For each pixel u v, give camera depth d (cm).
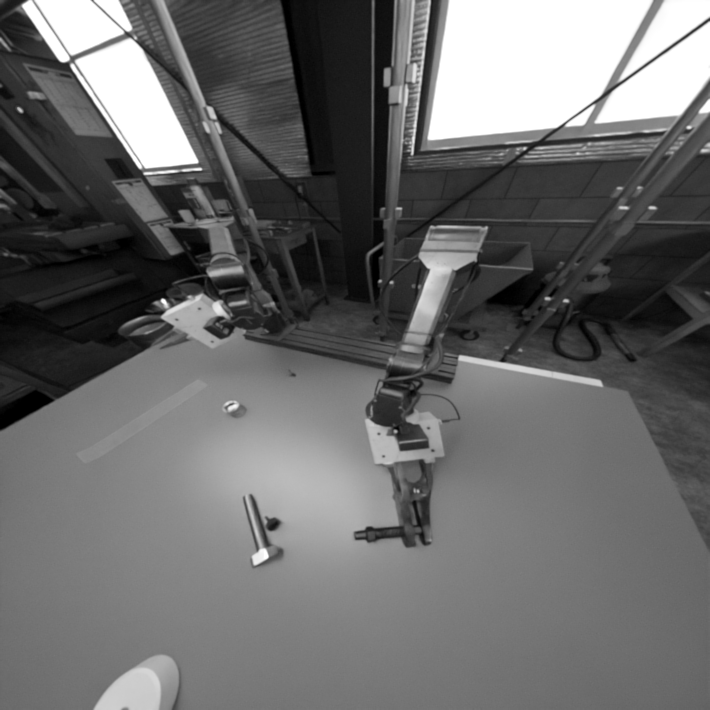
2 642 33.4
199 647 31.9
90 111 143.3
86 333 204.7
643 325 179.3
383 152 159.6
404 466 49.0
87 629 33.8
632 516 40.2
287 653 31.1
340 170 150.8
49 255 158.3
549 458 48.5
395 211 99.2
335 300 242.8
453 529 40.3
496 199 159.0
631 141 120.1
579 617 32.0
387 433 38.9
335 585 35.8
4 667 31.6
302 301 193.9
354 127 131.0
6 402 93.3
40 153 161.3
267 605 34.6
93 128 146.6
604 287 144.6
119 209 173.6
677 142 115.4
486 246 162.9
